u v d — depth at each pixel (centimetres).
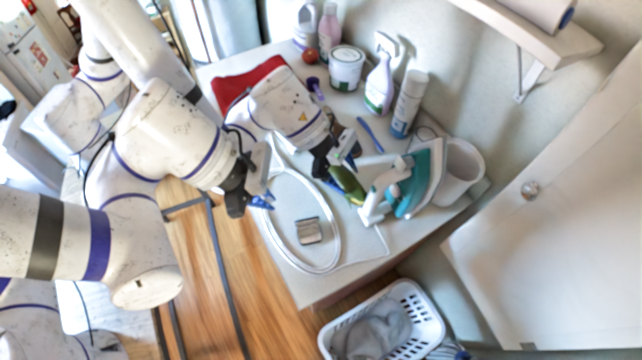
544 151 30.4
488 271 52.9
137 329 47.3
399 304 133.9
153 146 28.9
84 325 46.0
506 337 51.5
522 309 44.1
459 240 60.6
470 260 58.5
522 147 46.3
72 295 49.6
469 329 91.9
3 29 95.2
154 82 27.0
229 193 41.5
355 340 119.3
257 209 66.7
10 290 24.6
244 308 135.9
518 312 45.5
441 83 61.5
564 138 26.2
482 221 50.3
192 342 124.6
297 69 96.6
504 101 46.0
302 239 62.6
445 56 55.4
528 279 40.9
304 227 64.1
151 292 25.2
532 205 35.9
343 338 127.0
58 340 29.1
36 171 120.3
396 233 62.9
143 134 27.2
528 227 38.1
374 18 71.0
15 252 12.6
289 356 122.8
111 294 21.8
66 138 53.9
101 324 46.8
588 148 22.9
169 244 29.6
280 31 145.7
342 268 58.9
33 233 14.2
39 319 27.4
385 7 64.0
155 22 155.5
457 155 62.7
